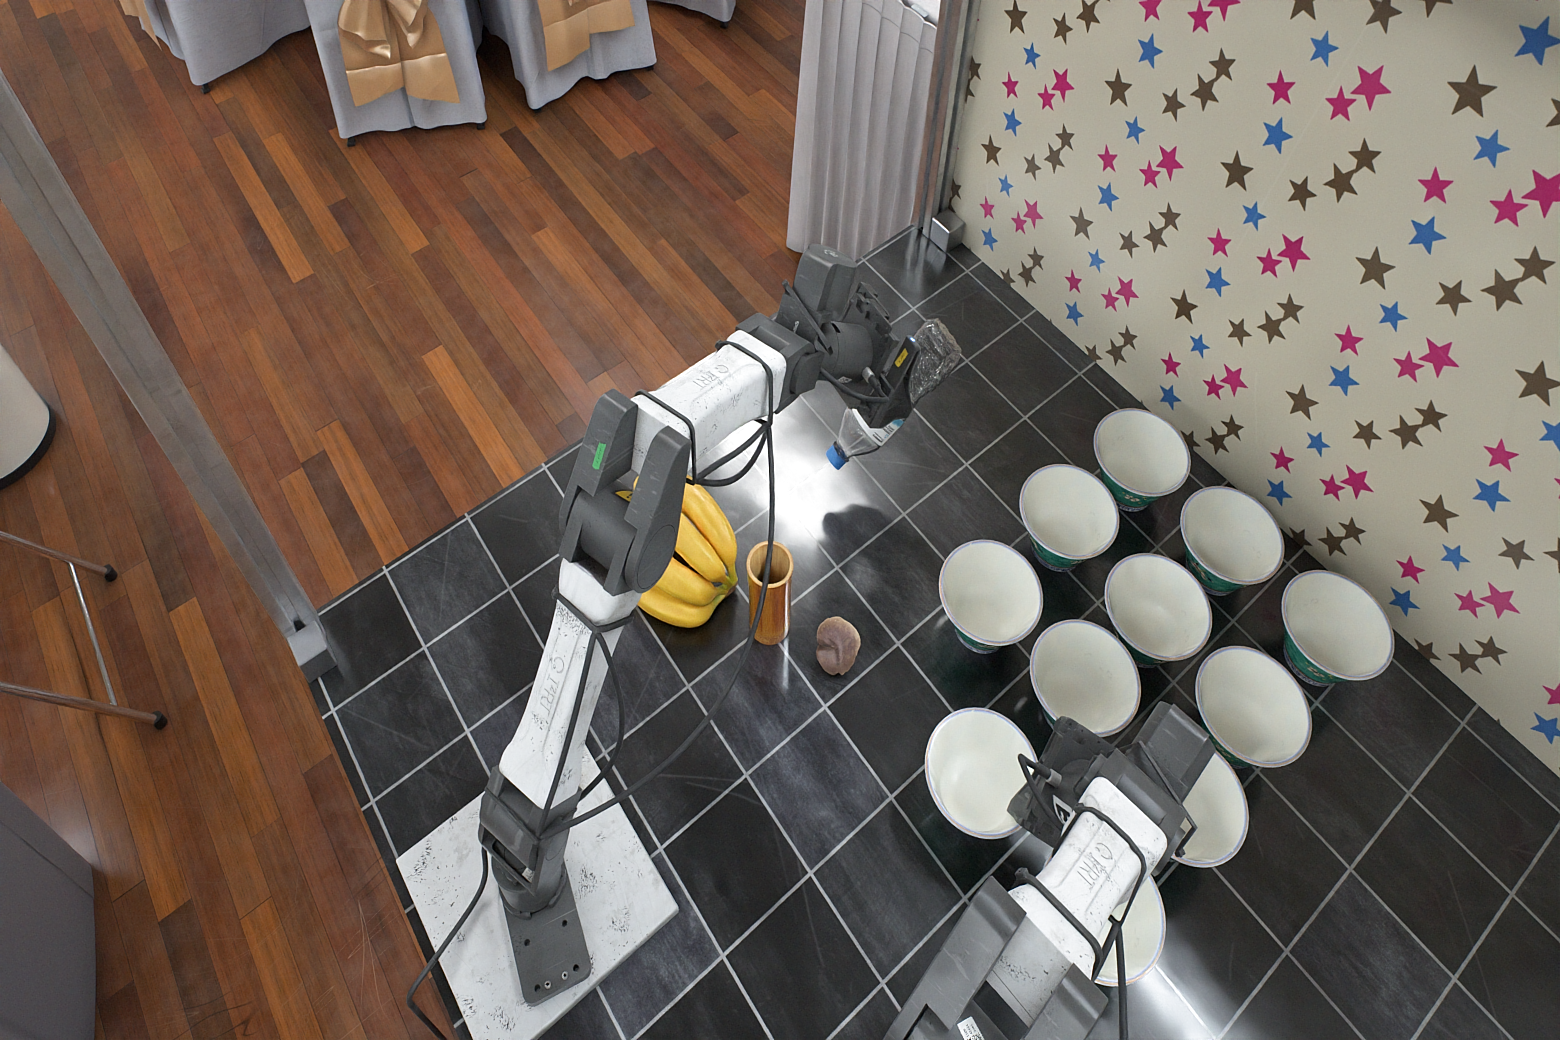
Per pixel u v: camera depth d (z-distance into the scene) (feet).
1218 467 4.279
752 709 3.699
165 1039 5.404
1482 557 3.443
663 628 3.886
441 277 8.659
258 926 5.721
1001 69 4.377
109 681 6.242
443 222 9.054
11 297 8.548
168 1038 5.407
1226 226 3.752
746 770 3.570
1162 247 4.043
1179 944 3.242
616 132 9.772
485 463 7.543
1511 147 2.855
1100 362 4.616
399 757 3.603
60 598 6.916
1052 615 3.910
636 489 2.682
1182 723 2.673
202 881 5.861
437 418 7.788
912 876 3.364
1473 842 3.418
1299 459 3.911
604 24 9.581
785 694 3.731
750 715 3.686
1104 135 4.054
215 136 9.766
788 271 8.681
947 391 4.547
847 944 3.247
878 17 6.704
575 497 2.781
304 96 10.122
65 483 7.459
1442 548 3.555
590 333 8.283
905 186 7.152
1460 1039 3.087
